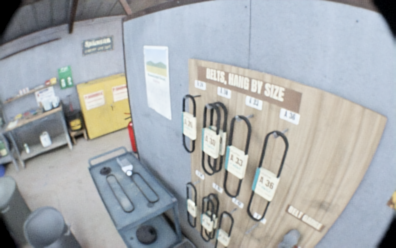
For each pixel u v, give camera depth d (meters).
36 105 2.855
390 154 0.333
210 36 0.769
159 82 1.218
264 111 0.665
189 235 1.734
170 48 1.020
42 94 2.882
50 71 2.855
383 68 0.302
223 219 1.102
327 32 0.407
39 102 2.797
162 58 1.106
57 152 3.146
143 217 1.151
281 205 0.714
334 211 0.512
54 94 3.079
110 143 3.511
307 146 0.563
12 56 2.118
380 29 0.267
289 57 0.539
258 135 0.719
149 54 1.217
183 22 0.867
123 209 1.214
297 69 0.531
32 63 2.510
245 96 0.712
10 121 2.407
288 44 0.524
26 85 2.564
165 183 1.715
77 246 1.333
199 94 0.913
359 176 0.421
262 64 0.628
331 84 0.456
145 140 1.763
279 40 0.543
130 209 1.235
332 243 0.543
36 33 2.326
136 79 1.518
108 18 3.238
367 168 0.408
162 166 1.630
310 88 0.500
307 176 0.587
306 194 0.604
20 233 1.228
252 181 0.815
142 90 1.481
